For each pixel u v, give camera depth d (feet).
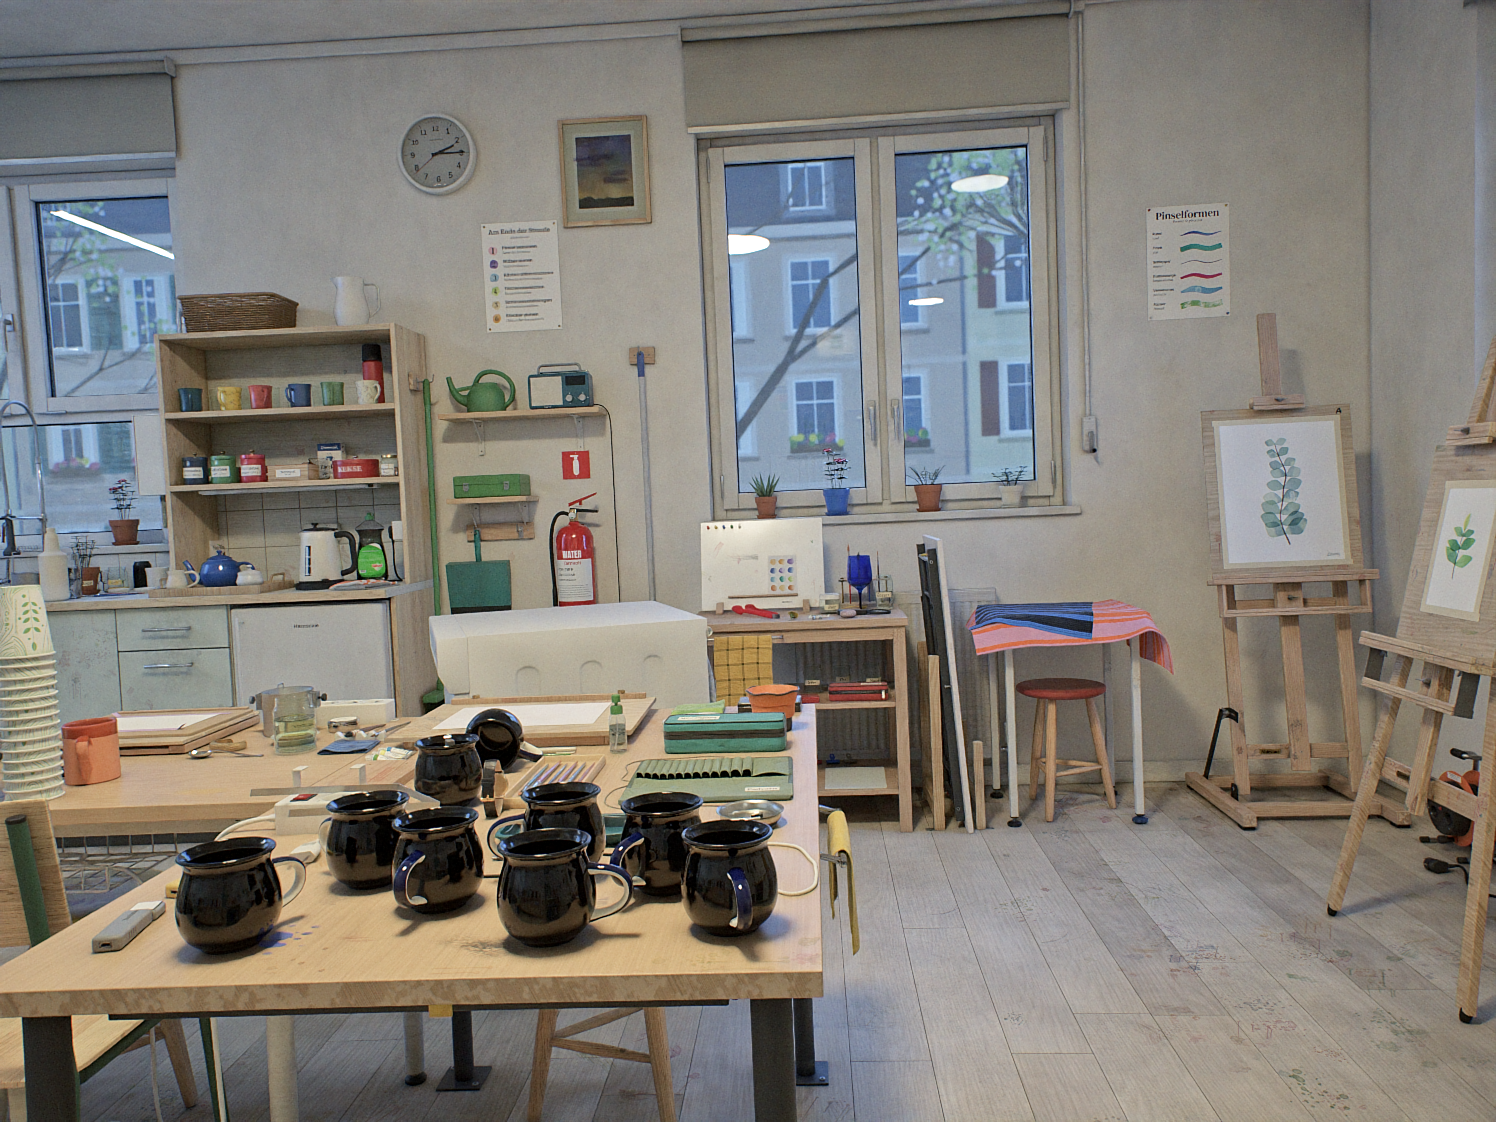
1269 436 13.117
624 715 6.972
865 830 12.881
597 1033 8.253
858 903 10.609
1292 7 13.915
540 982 3.383
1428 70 12.639
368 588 13.108
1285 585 12.949
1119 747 14.513
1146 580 14.380
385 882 4.232
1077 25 14.074
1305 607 13.051
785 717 6.344
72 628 13.365
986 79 14.110
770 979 3.341
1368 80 13.907
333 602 13.394
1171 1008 8.286
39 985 3.514
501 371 14.736
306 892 4.236
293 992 3.431
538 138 14.547
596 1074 7.669
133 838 13.681
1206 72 14.013
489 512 14.845
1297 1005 8.275
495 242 14.642
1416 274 12.980
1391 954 9.094
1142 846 11.943
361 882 4.182
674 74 14.400
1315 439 13.081
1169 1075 7.369
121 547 15.101
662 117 14.438
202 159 14.824
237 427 14.944
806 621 12.630
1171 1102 7.054
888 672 14.033
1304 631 14.297
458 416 14.200
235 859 3.869
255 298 13.901
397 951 3.625
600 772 5.897
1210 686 14.403
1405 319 13.240
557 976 3.380
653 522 14.721
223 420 14.496
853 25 14.065
